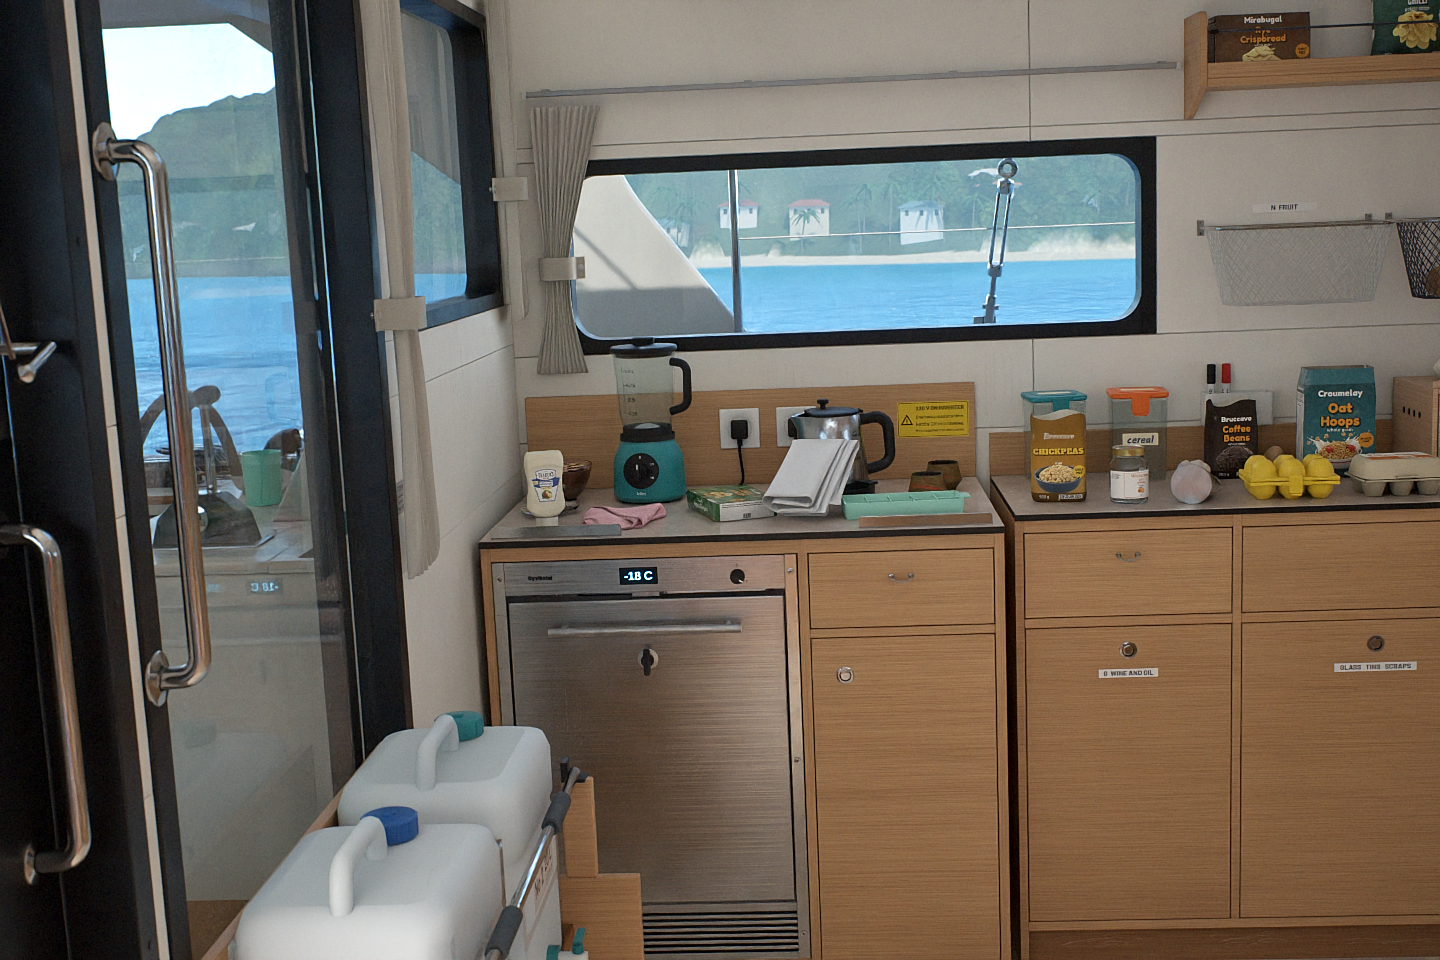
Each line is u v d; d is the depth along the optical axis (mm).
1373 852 3189
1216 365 3514
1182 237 3476
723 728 3102
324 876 1811
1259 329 3498
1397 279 3467
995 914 3136
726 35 3457
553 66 3485
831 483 3168
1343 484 3278
